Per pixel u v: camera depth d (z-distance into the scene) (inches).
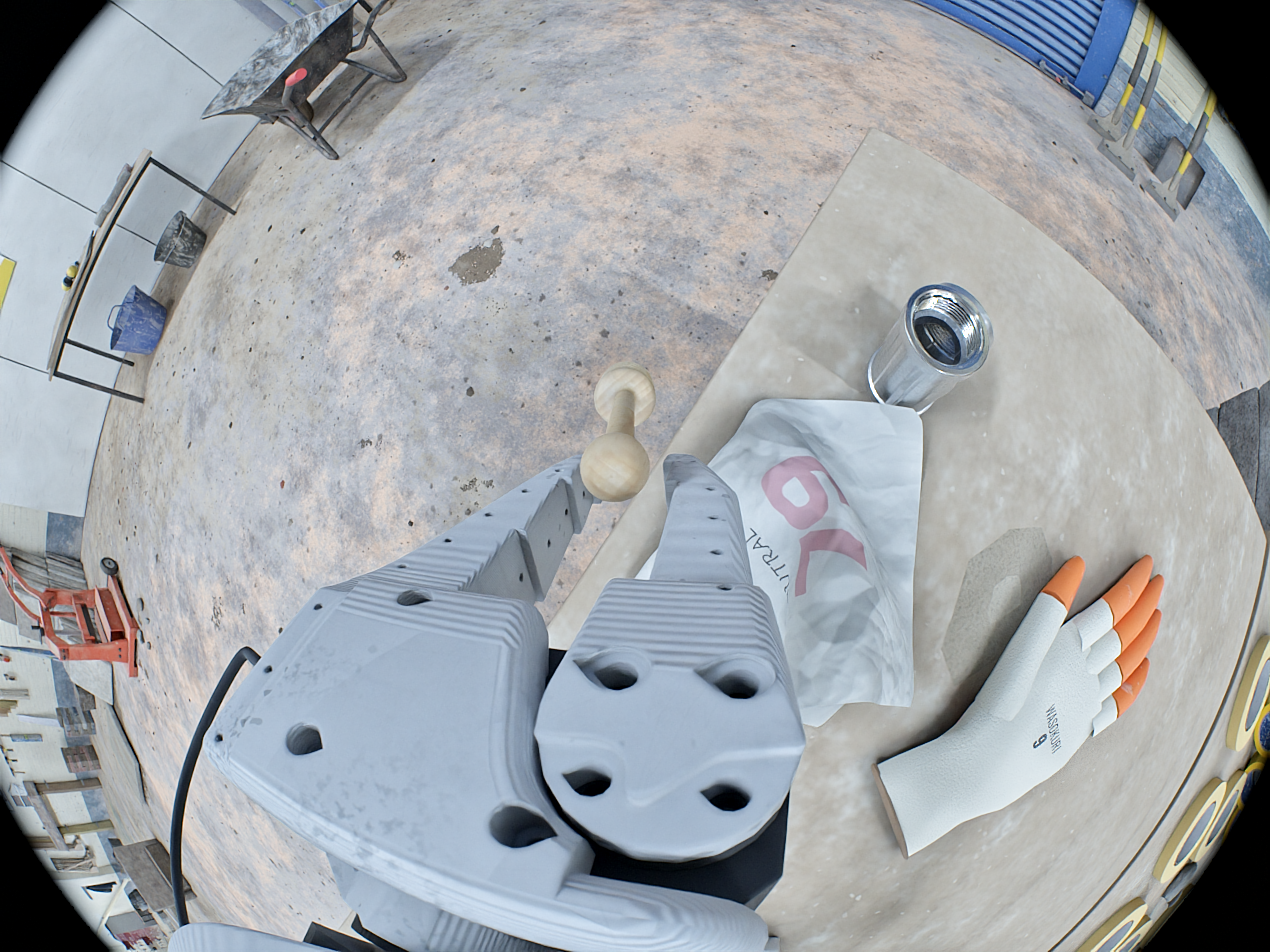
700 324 41.30
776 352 10.10
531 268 45.83
